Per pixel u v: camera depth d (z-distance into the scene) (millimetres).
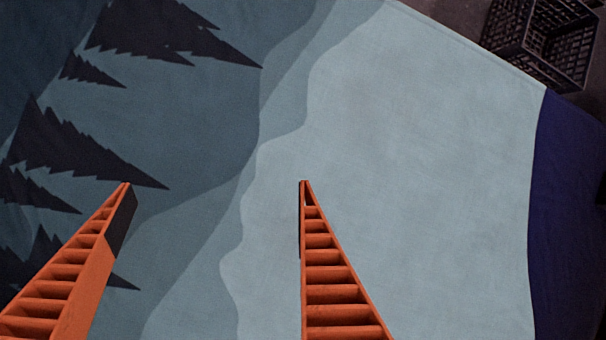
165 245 529
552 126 668
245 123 549
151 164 523
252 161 553
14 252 483
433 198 616
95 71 503
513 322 658
